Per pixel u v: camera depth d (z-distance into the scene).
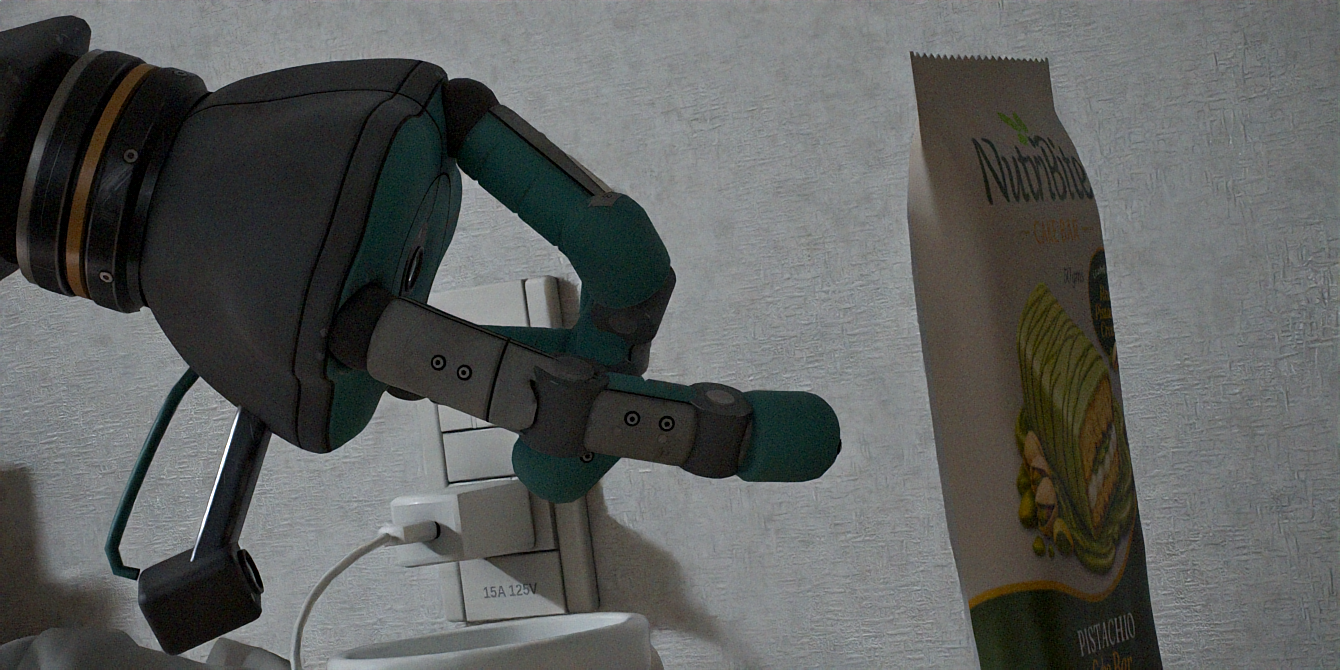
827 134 1.108
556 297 1.181
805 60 1.112
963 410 0.722
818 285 1.115
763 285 1.129
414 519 1.168
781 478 0.724
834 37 1.104
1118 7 1.037
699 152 1.142
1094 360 0.756
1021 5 1.059
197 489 1.306
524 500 1.183
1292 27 1.001
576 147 1.175
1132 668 0.752
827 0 1.105
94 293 0.762
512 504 1.178
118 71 0.760
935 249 0.723
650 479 1.165
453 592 1.216
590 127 1.171
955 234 0.721
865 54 1.097
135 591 1.332
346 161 0.726
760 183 1.127
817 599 1.124
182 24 1.293
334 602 1.264
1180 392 1.033
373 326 0.723
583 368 0.715
